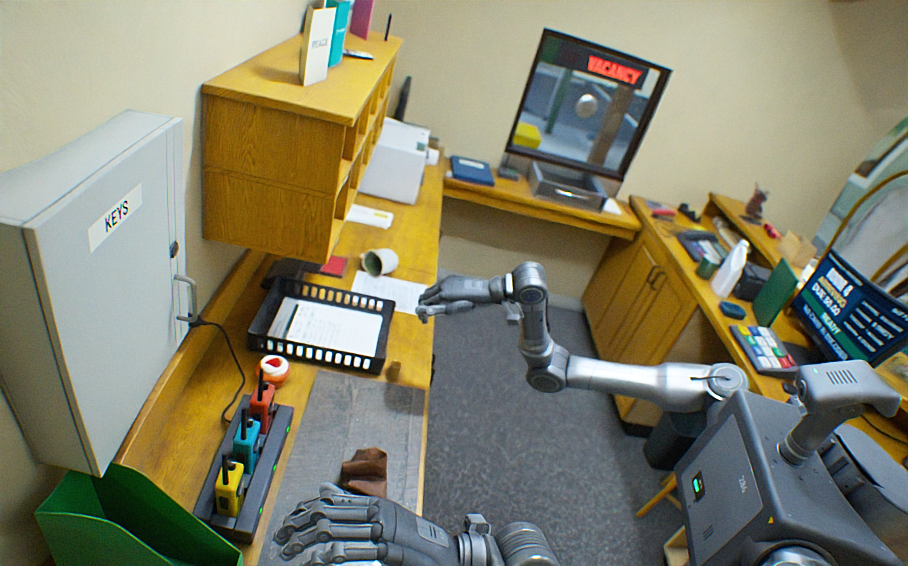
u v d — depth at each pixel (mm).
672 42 2550
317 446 1068
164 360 777
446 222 3185
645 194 3051
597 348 3034
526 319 1153
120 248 566
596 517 2177
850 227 8496
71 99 517
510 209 2788
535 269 1081
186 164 910
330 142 947
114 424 624
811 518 784
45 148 495
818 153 2838
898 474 882
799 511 791
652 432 2521
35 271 416
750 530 837
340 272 1590
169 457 954
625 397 2607
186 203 953
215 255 1188
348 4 1151
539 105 8954
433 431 2349
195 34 791
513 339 3087
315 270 1584
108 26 548
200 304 1157
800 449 866
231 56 986
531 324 1166
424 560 527
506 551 576
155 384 977
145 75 670
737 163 2916
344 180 1078
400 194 2119
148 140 577
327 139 944
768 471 861
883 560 766
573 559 1981
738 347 1861
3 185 430
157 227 657
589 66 2666
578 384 1269
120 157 528
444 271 3385
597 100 10984
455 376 2688
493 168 2970
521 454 2369
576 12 2495
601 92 12078
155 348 732
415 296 1608
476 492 2139
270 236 1064
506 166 2968
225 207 1028
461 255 3320
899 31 2487
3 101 442
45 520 569
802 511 792
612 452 2522
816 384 803
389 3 2495
